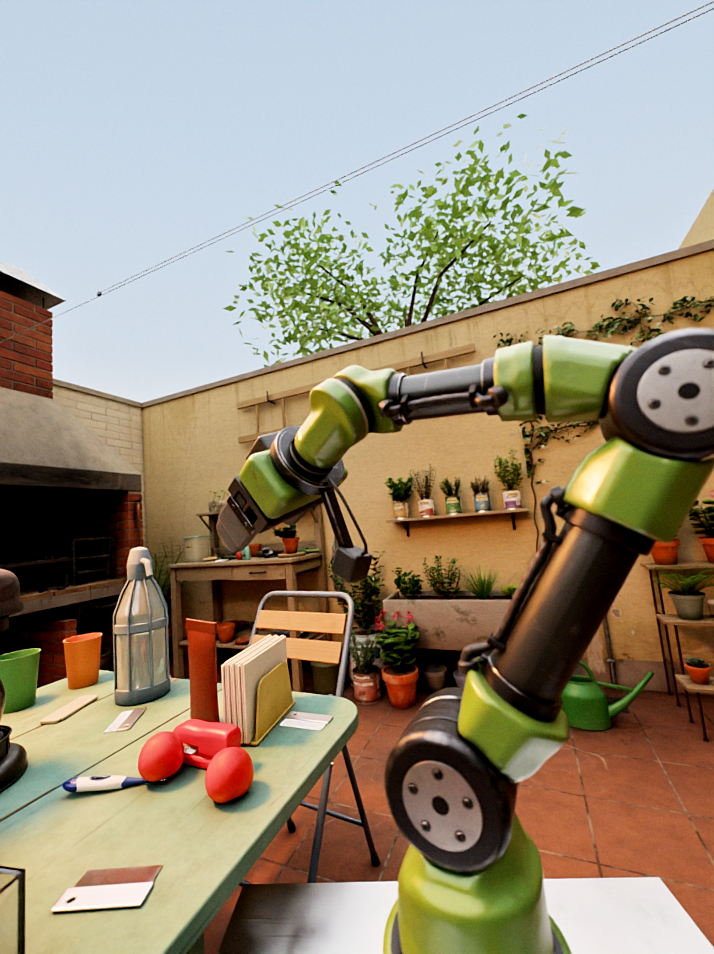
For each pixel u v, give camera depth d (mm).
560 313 2481
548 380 224
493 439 2597
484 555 2575
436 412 272
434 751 231
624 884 456
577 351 221
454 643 2297
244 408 3459
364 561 324
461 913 213
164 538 3755
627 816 1324
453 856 223
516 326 2583
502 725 219
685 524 2162
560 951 241
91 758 588
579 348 223
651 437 196
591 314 2411
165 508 3774
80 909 343
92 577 3020
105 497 3028
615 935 403
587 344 225
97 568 3003
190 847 405
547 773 1571
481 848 216
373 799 1508
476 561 2593
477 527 2604
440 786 227
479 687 232
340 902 464
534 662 224
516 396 236
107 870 384
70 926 331
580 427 2397
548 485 2448
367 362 3004
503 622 244
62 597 2433
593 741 1757
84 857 403
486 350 2651
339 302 5430
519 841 239
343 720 641
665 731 1787
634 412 200
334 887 483
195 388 3685
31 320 2750
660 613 2100
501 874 222
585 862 1167
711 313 2173
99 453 2841
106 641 2915
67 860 401
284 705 681
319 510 3031
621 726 1855
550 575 228
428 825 228
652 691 2166
